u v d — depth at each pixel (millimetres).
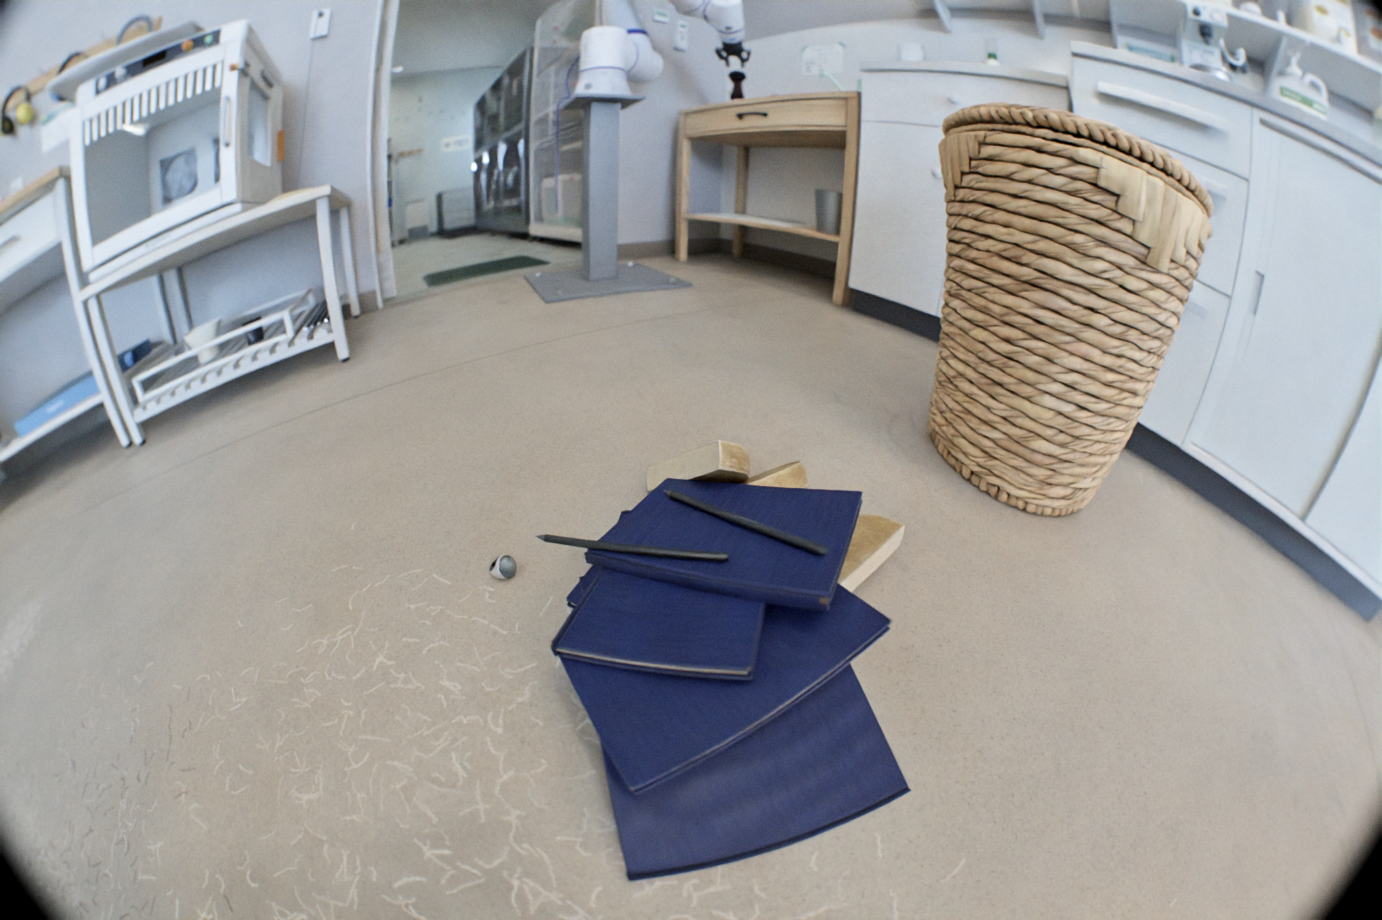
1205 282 331
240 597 264
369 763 183
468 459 536
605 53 1017
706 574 286
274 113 608
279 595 287
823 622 257
